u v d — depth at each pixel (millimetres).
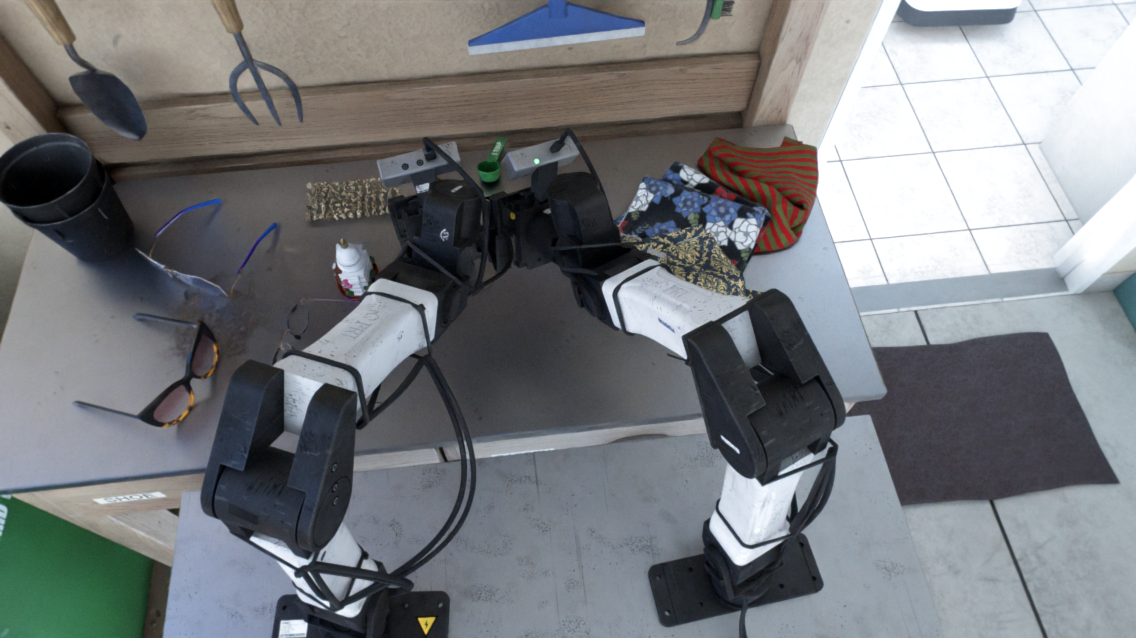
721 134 1266
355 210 1171
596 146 1252
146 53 1091
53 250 1145
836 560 921
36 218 1021
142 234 1160
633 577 910
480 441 1009
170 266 1131
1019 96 2523
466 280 777
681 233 1138
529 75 1179
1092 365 2030
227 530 936
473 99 1198
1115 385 2001
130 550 1624
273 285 1115
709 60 1197
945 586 1748
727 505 741
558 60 1191
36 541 1285
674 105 1262
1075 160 2262
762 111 1248
